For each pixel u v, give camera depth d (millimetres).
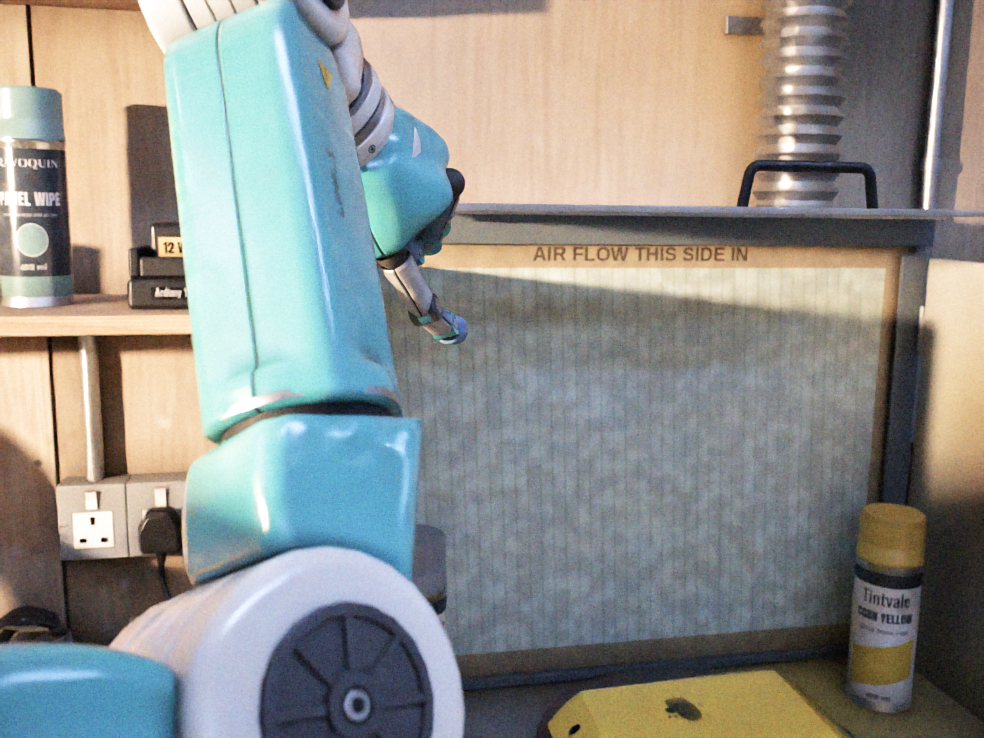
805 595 1069
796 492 1045
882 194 1207
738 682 894
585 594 1014
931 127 1182
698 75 1133
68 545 1034
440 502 964
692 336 990
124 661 233
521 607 1001
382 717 263
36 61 988
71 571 1080
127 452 1071
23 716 212
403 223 461
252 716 242
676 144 1142
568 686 1012
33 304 893
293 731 246
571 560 1004
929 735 927
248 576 261
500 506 978
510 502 980
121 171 1022
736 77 1143
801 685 1021
